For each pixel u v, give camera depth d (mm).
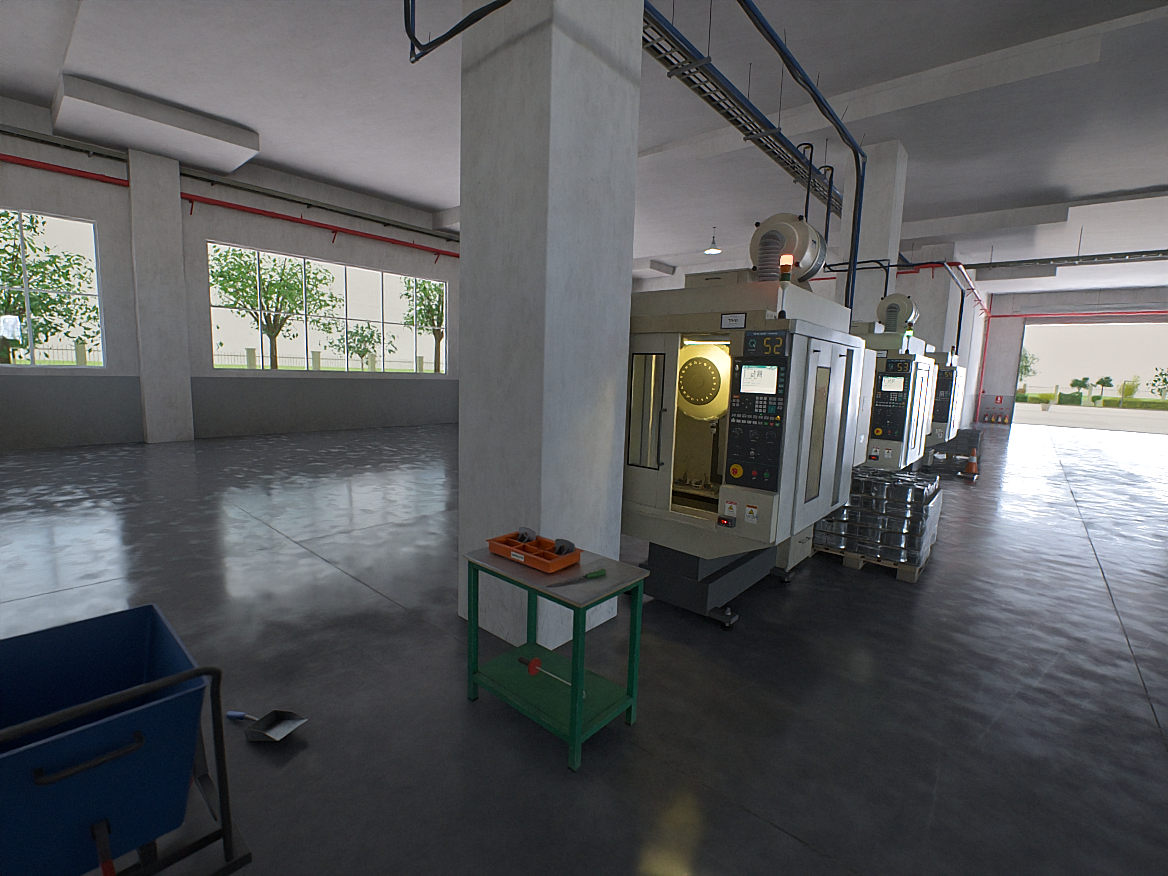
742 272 3655
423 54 3017
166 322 10526
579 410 3198
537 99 2802
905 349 6101
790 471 3163
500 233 3077
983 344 25507
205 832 1628
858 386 4152
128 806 1446
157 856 1522
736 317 3056
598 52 2967
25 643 1745
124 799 1434
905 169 8975
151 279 10262
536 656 2896
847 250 9060
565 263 2963
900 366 5848
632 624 2522
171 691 1761
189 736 1525
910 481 4842
